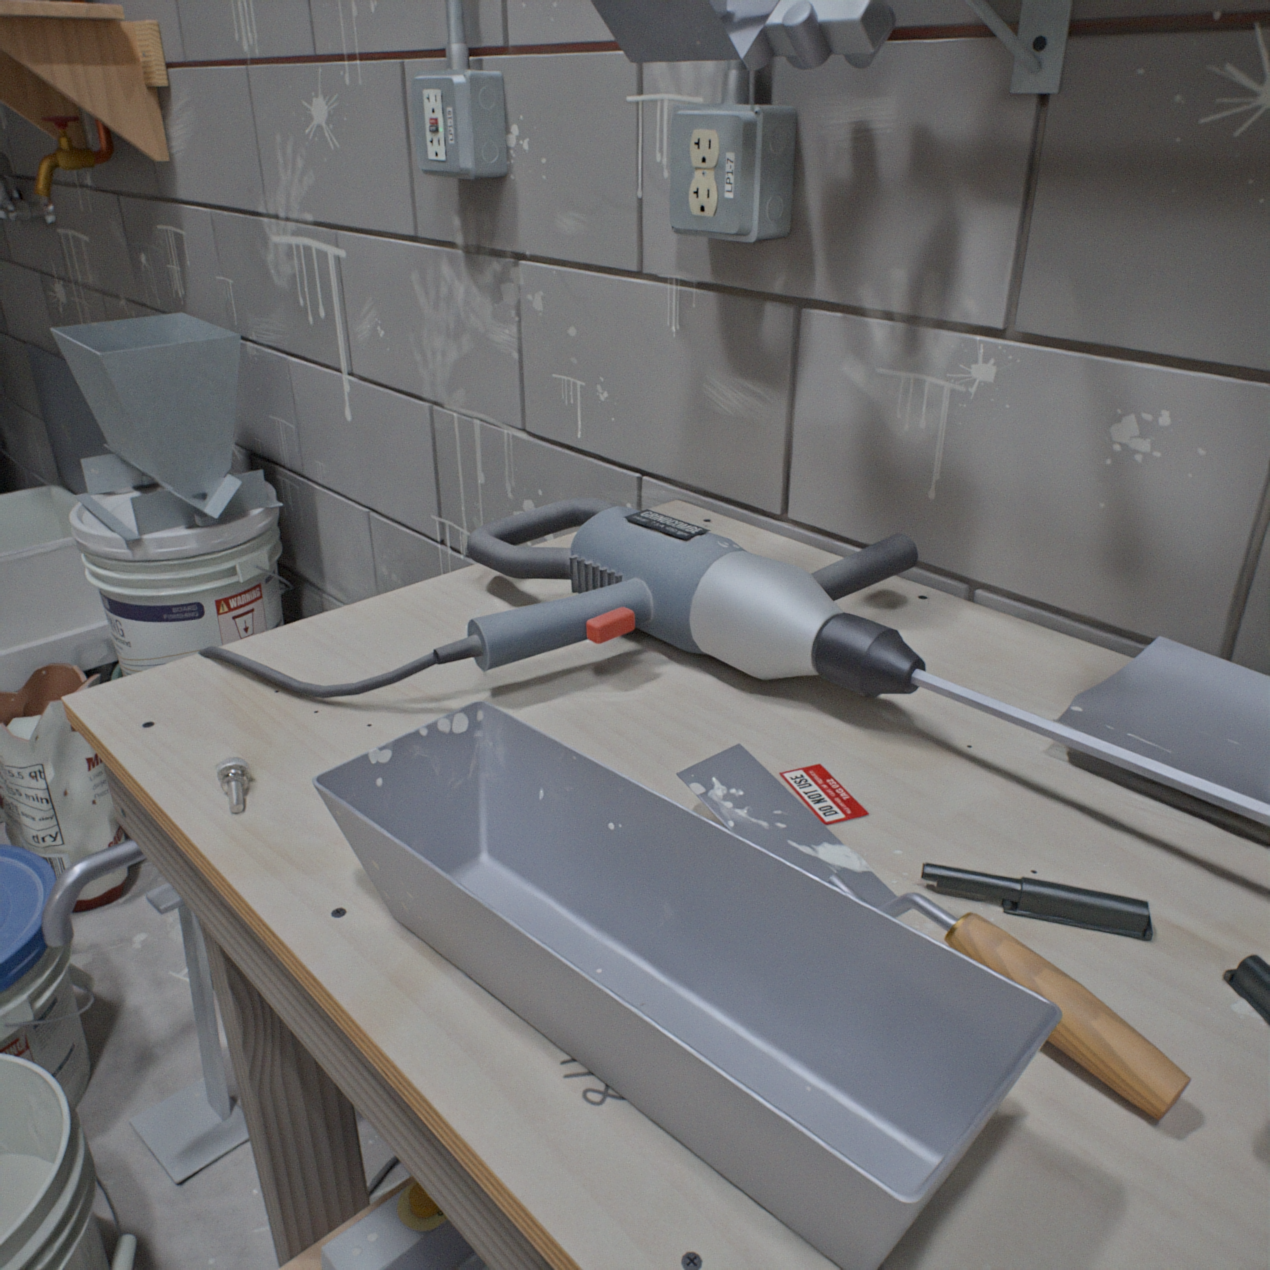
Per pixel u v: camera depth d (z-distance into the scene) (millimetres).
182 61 1674
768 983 480
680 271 1046
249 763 694
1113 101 717
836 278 918
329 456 1712
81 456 2689
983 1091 416
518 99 1141
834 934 455
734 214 906
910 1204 327
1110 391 777
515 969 464
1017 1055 405
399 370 1479
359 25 1307
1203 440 740
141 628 1704
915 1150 435
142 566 1649
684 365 1080
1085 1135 446
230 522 1666
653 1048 400
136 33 1715
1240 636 761
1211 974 527
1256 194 673
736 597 743
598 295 1141
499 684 786
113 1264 1122
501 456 1363
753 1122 372
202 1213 1286
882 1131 443
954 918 514
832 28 759
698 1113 406
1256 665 759
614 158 1065
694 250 1025
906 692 687
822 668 716
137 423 1555
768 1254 400
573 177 1116
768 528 1064
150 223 1956
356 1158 1053
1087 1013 462
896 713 748
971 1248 402
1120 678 761
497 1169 432
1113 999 512
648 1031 394
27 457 3127
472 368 1350
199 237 1822
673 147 932
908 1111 439
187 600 1685
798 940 467
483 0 1133
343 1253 923
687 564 778
